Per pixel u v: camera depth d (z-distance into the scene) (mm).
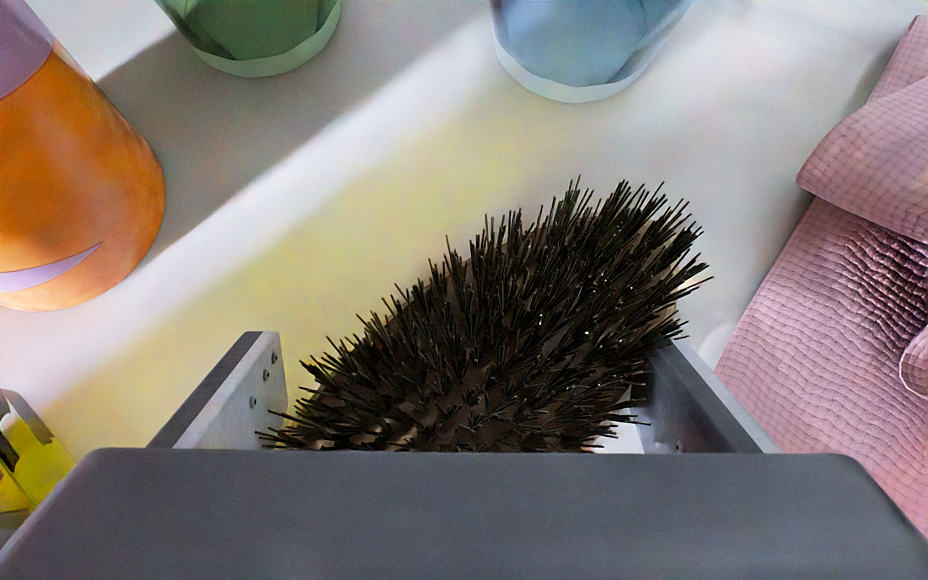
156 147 179
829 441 146
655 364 124
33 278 144
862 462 144
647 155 178
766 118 182
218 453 73
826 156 152
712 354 161
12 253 132
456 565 58
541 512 64
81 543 61
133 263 165
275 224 172
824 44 190
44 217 131
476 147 179
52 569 58
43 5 195
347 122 181
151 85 185
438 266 168
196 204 174
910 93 156
